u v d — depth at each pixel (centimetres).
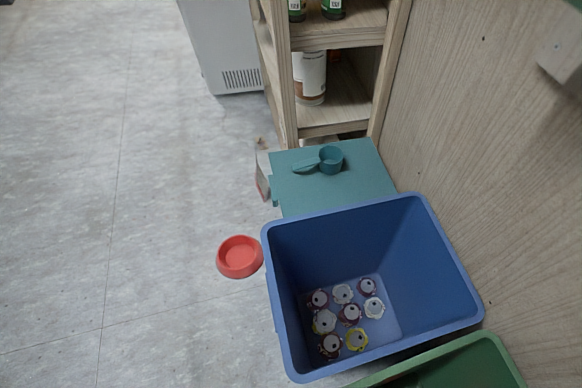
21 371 89.9
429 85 70.2
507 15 46.2
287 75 74.6
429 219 74.7
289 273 92.0
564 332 48.9
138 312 101.8
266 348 99.6
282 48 68.6
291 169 88.9
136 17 200.5
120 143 140.9
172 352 96.4
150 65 174.4
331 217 73.6
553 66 39.1
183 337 99.0
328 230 78.4
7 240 110.9
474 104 57.3
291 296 91.7
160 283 107.8
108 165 133.4
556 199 45.0
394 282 104.5
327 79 110.6
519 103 47.6
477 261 67.3
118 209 122.1
